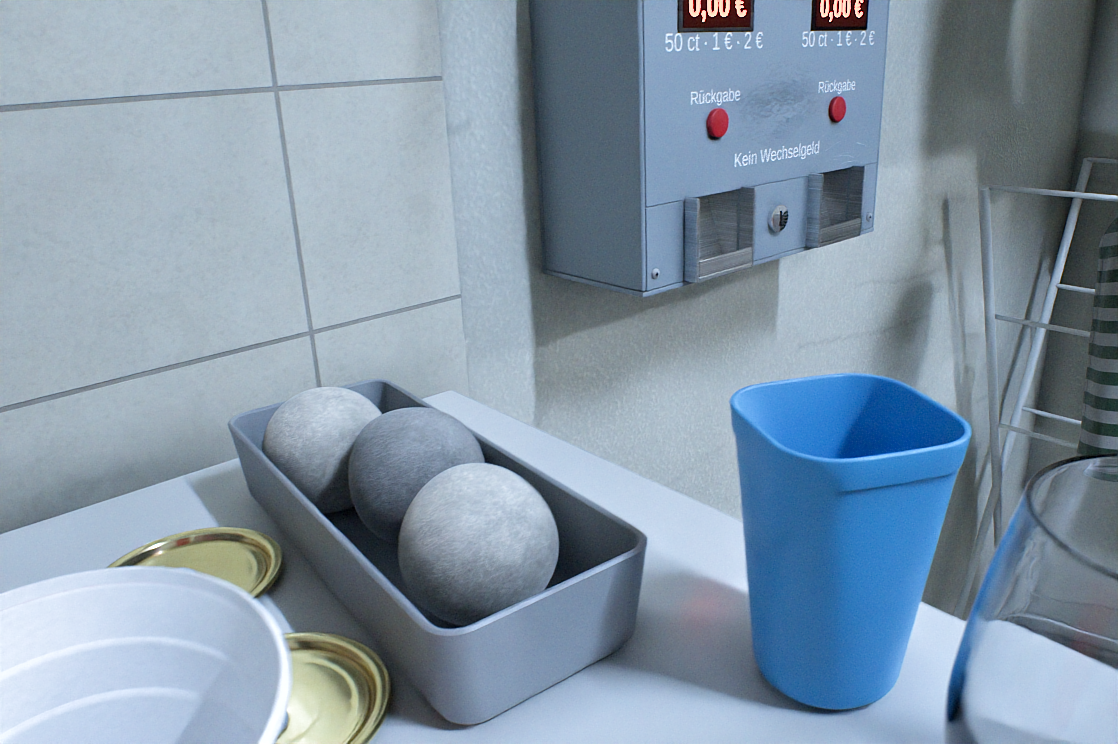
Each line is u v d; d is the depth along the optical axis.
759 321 0.872
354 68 0.522
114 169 0.448
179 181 0.471
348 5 0.510
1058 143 1.278
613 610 0.301
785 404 0.297
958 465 0.248
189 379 0.500
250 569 0.376
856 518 0.245
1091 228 1.344
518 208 0.637
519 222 0.641
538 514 0.316
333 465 0.386
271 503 0.395
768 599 0.276
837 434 0.304
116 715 0.178
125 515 0.429
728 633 0.323
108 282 0.459
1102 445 0.968
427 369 0.610
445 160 0.580
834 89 0.678
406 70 0.545
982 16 1.034
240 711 0.171
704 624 0.329
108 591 0.172
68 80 0.424
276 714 0.138
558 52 0.590
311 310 0.541
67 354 0.453
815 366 0.963
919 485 0.245
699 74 0.573
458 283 0.610
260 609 0.161
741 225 0.639
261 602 0.354
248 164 0.493
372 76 0.531
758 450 0.259
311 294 0.538
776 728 0.276
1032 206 1.266
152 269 0.472
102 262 0.454
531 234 0.651
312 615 0.344
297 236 0.523
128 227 0.459
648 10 0.530
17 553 0.398
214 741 0.179
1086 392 1.028
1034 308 1.366
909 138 0.984
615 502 0.422
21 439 0.448
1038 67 1.172
